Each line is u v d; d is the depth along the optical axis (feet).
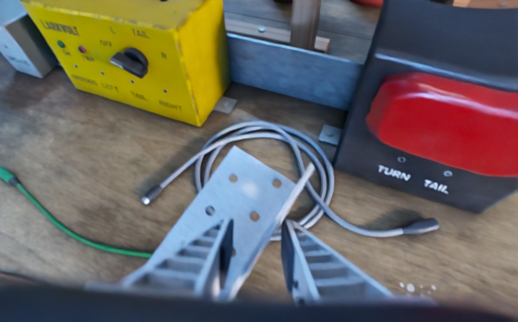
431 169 0.836
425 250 0.856
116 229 0.939
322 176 1.003
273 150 1.096
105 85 1.211
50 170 1.085
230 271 0.454
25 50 1.290
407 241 0.876
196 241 0.337
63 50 1.136
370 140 0.849
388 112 0.684
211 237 0.367
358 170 0.975
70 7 0.956
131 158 1.102
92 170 1.077
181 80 0.987
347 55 1.406
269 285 0.824
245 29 1.489
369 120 0.749
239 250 0.464
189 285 0.240
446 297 0.778
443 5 0.744
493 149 0.637
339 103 1.183
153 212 0.969
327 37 1.497
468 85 0.595
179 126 1.186
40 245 0.913
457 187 0.846
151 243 0.908
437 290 0.789
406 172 0.889
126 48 0.974
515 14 0.695
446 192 0.882
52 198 1.014
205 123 1.189
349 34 1.506
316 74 1.120
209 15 0.976
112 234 0.930
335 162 0.995
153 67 0.994
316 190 0.991
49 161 1.110
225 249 0.324
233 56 1.218
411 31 0.676
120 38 0.947
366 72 0.691
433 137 0.684
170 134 1.163
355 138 0.868
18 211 0.988
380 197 0.966
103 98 1.302
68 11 0.949
